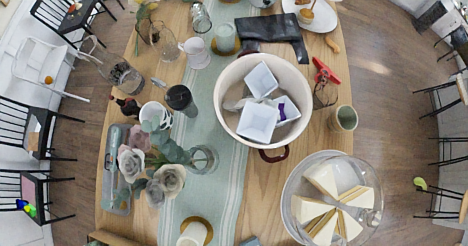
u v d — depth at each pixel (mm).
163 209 511
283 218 400
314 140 548
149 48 612
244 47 593
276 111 412
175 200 517
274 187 524
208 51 603
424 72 1433
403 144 1279
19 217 718
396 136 1294
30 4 610
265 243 492
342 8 1551
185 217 507
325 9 643
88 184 1236
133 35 627
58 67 947
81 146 1295
